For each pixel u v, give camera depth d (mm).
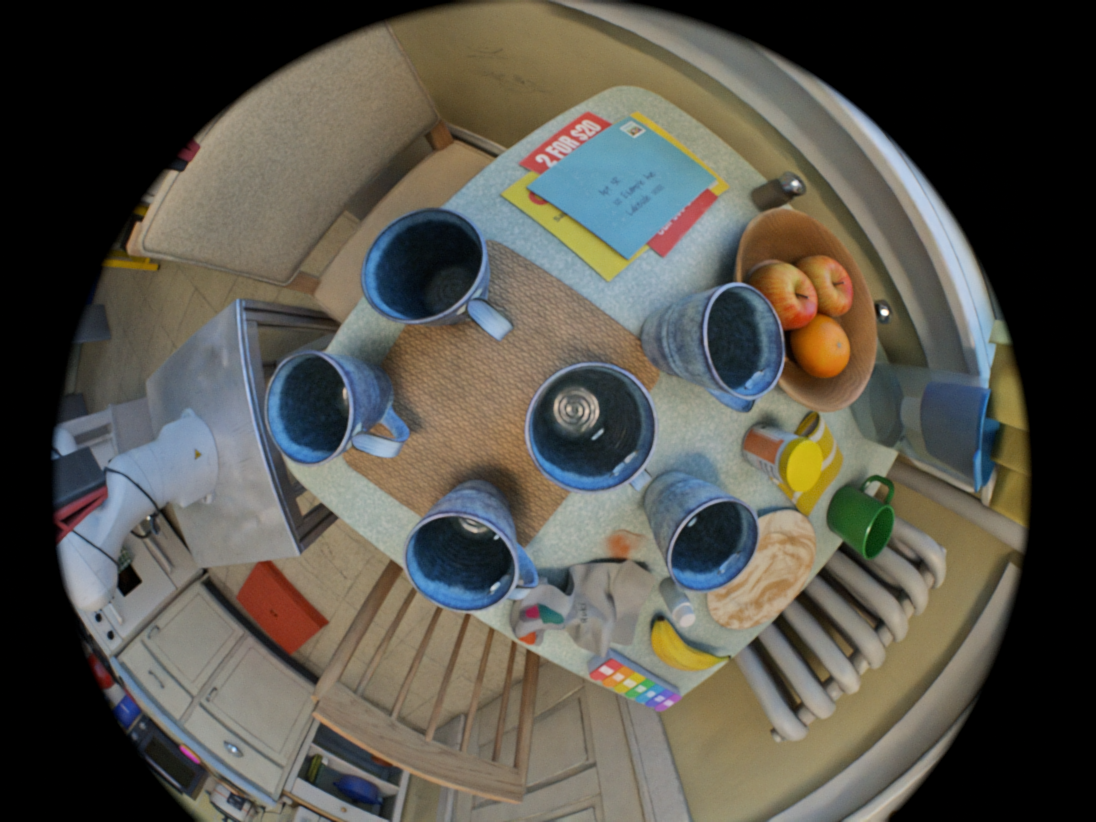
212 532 486
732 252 310
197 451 394
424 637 618
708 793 471
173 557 1063
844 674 337
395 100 254
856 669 339
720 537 337
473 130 631
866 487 373
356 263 526
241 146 143
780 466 300
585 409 353
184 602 1003
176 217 143
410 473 374
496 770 467
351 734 360
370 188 529
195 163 109
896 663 334
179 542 1153
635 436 280
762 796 369
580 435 360
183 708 625
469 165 474
